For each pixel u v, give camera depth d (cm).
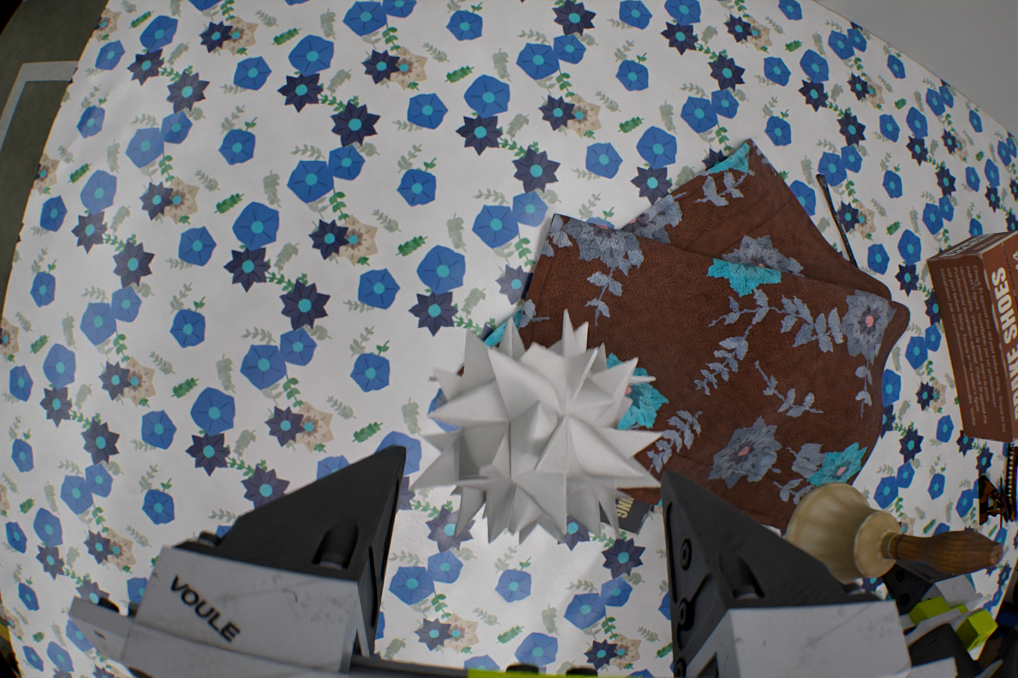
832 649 11.3
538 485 16.2
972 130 62.5
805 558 14.3
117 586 45.8
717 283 53.3
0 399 43.4
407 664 12.1
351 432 49.8
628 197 53.8
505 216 51.8
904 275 59.7
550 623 53.0
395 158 50.1
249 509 48.2
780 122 56.7
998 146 63.7
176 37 46.1
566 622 53.3
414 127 50.3
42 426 44.4
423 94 50.4
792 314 50.9
